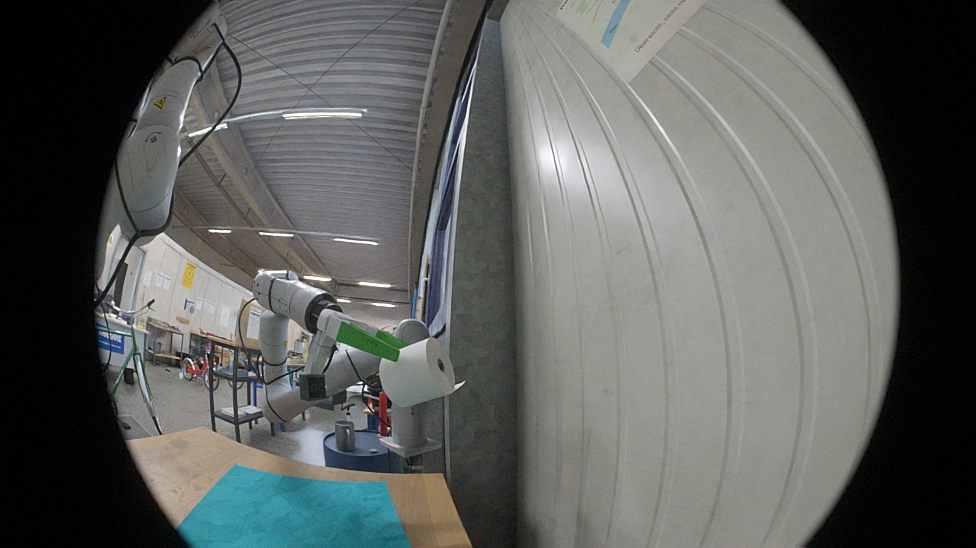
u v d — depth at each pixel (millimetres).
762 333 96
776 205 84
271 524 91
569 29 332
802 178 56
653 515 128
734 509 61
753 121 83
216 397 1631
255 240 8145
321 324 258
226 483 99
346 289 15097
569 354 316
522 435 409
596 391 255
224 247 7235
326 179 5736
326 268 12149
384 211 7523
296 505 153
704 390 133
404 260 11615
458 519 226
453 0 1440
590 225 300
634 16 158
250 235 7604
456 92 3483
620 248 247
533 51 531
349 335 252
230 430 1111
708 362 136
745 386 100
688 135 152
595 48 260
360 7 1560
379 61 2779
